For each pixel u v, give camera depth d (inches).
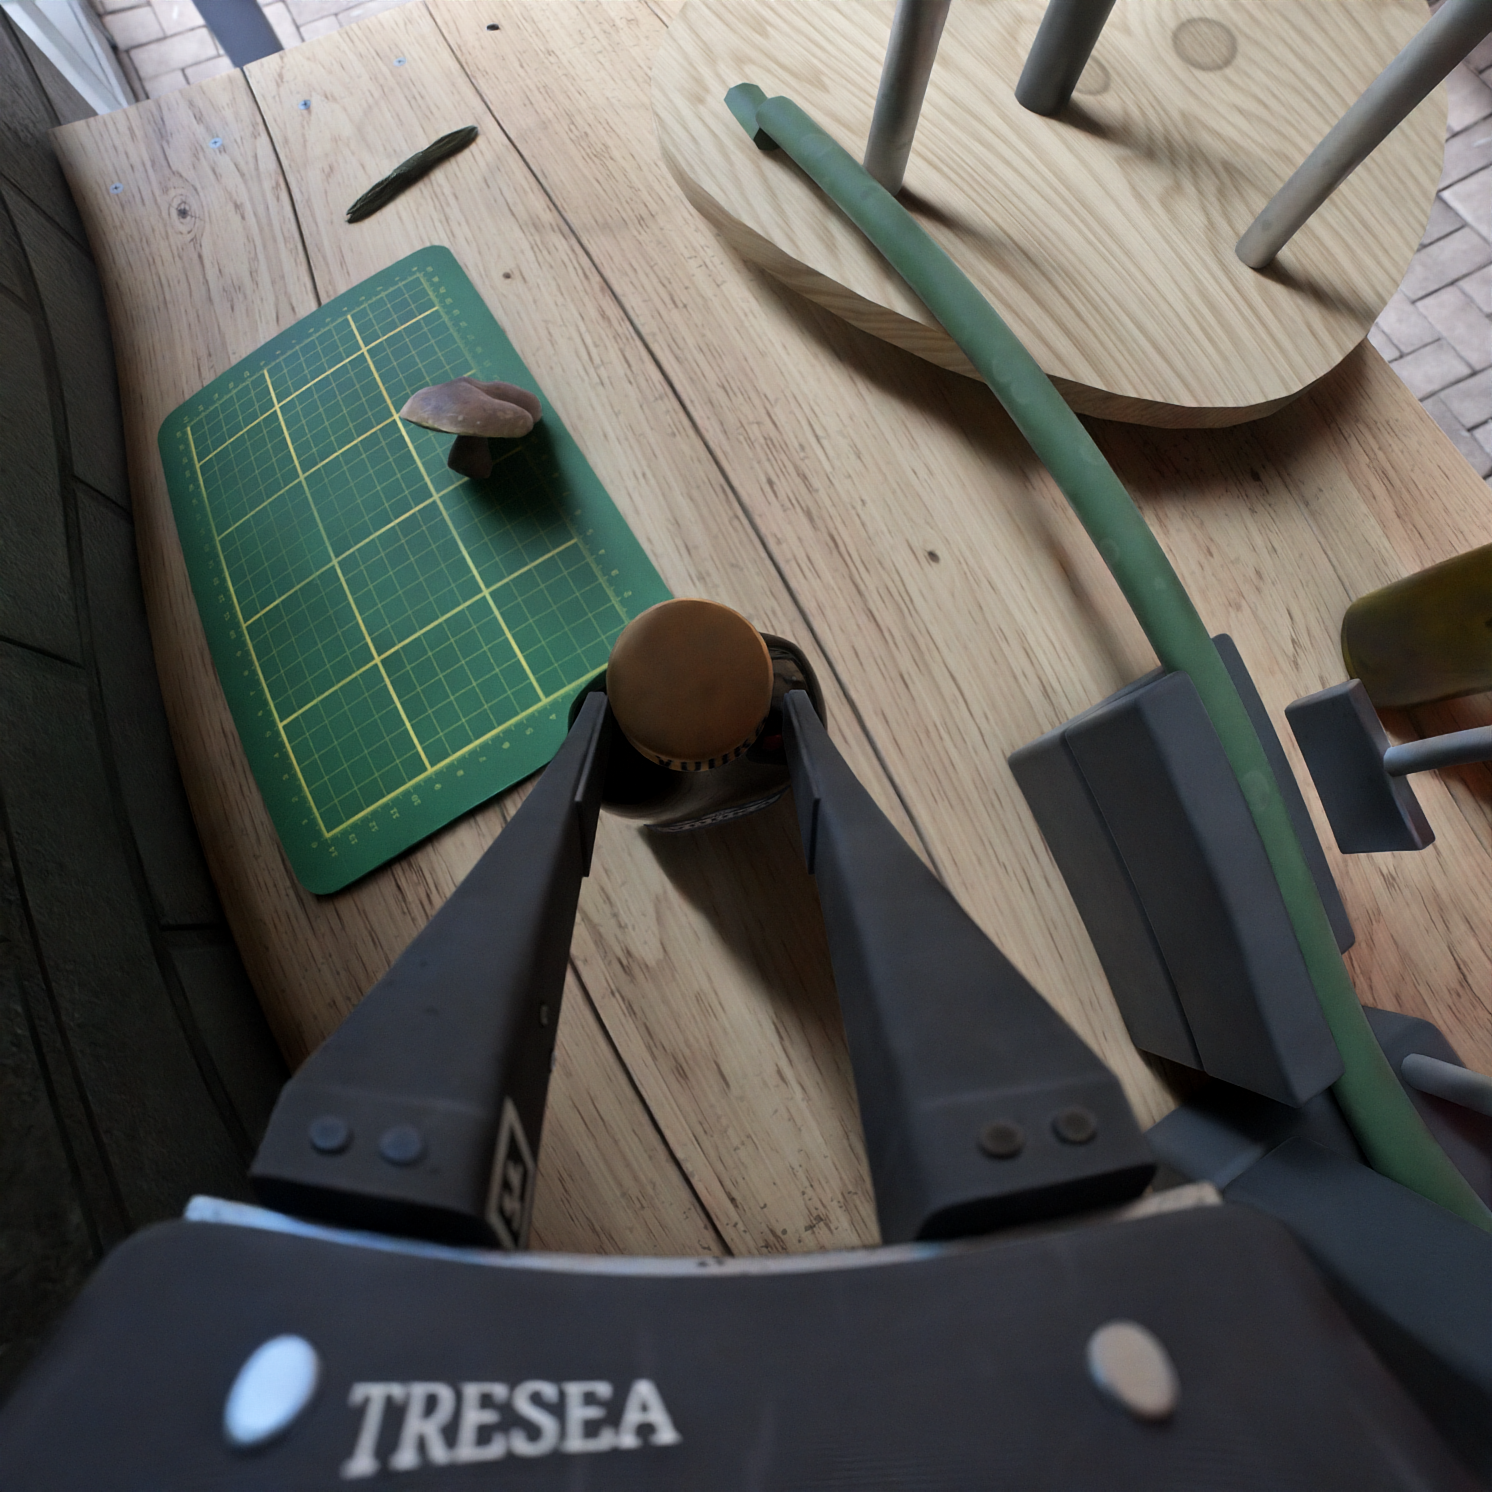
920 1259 2.09
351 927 10.86
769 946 10.75
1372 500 11.92
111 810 9.21
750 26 11.91
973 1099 2.74
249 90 14.53
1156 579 8.16
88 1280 5.68
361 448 12.10
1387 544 11.74
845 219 10.71
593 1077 10.45
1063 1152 2.45
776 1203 10.07
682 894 10.90
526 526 11.75
